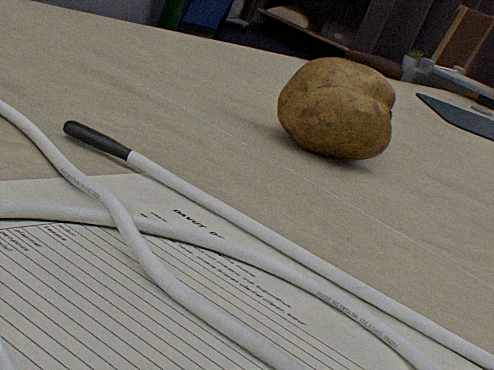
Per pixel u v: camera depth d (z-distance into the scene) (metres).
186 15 4.346
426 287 0.461
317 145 0.644
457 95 1.396
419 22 5.943
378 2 5.687
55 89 0.568
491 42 6.898
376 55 6.016
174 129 0.581
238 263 0.398
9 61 0.593
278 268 0.396
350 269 0.445
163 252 0.379
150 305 0.327
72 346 0.281
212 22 4.482
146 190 0.446
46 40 0.698
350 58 5.426
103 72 0.663
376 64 5.299
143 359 0.289
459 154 0.885
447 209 0.646
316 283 0.391
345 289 0.414
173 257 0.378
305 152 0.655
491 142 1.045
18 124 0.464
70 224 0.372
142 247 0.351
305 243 0.458
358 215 0.544
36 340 0.277
